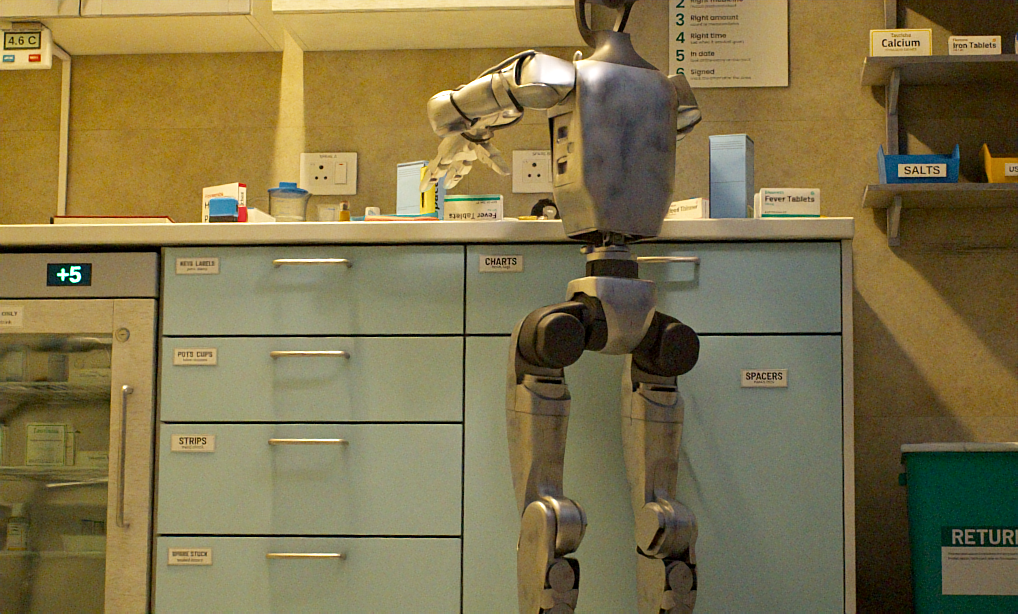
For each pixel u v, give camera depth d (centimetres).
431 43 467.5
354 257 408.6
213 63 477.0
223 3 445.0
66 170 476.2
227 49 474.1
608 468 399.0
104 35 463.1
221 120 475.2
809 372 397.5
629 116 379.8
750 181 414.2
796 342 398.4
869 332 455.5
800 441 396.1
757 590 393.6
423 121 470.6
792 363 398.0
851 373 396.7
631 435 388.0
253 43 468.8
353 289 407.9
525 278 404.9
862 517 451.0
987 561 404.2
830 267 399.4
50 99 479.7
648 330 380.4
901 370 453.9
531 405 372.7
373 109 472.1
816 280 399.4
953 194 440.9
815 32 464.4
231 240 409.4
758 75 463.8
